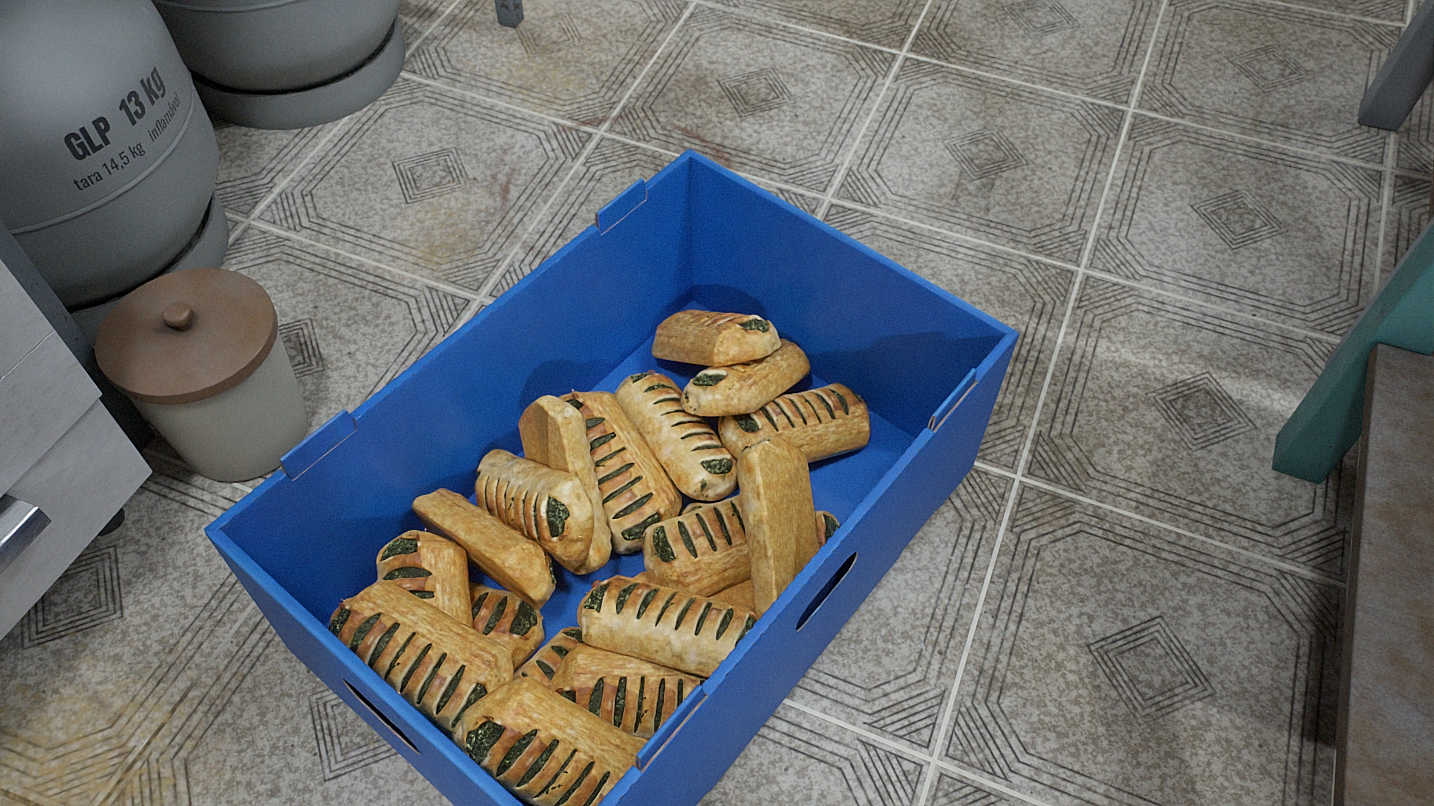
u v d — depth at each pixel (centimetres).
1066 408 123.9
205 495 116.0
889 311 110.1
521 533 102.9
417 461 104.9
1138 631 107.9
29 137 105.0
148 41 113.8
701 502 115.7
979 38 164.3
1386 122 151.4
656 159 148.0
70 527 99.4
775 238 114.6
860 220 141.5
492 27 164.8
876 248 138.5
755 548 98.1
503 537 100.2
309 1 135.2
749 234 117.1
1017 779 99.2
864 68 159.9
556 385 117.9
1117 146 150.3
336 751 100.2
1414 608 85.3
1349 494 117.5
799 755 100.3
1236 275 136.2
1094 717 102.7
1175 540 114.0
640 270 119.3
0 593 94.8
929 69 159.9
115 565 111.1
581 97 155.5
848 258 109.1
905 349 112.2
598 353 121.4
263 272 134.9
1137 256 138.0
